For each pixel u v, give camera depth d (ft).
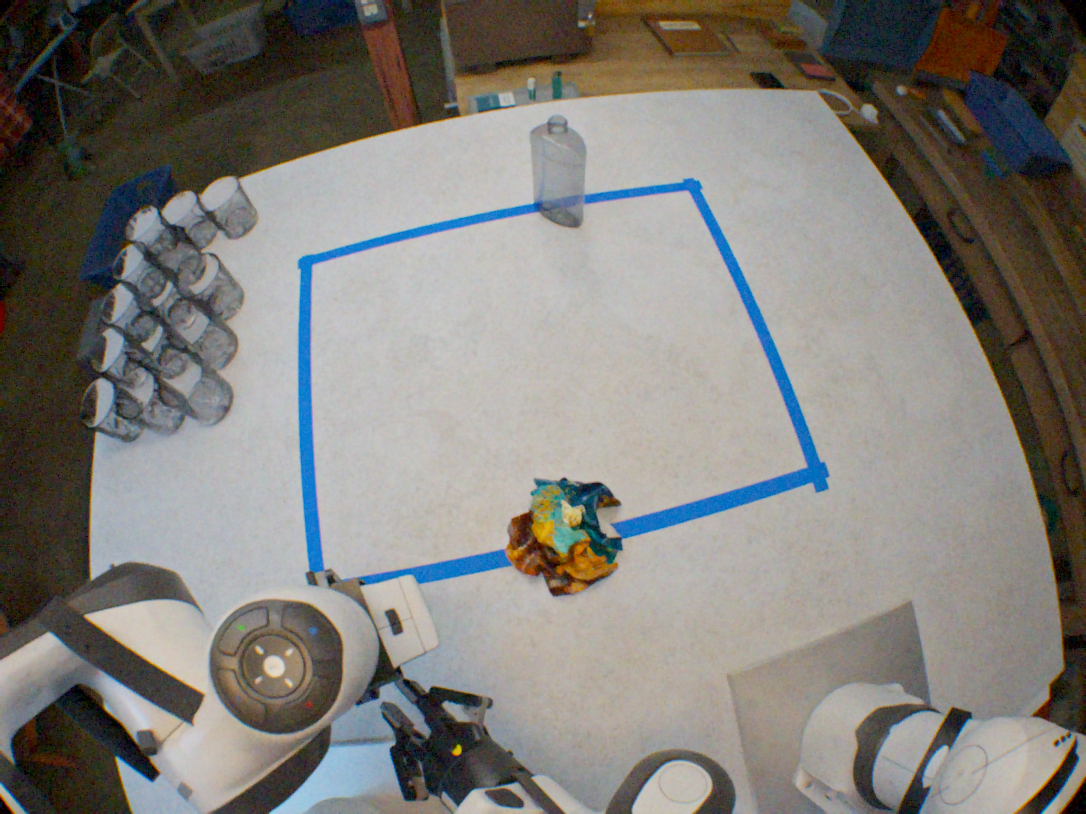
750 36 4.020
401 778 1.244
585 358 2.221
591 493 1.975
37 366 5.927
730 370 2.177
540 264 2.412
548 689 1.738
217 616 1.848
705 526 1.939
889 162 4.050
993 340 5.435
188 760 0.622
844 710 1.464
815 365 2.172
